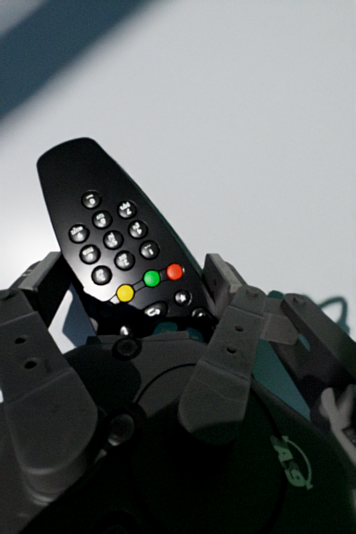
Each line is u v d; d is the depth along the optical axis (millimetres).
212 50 147
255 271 145
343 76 160
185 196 141
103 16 138
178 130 142
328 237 153
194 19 146
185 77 144
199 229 141
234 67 148
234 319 67
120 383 52
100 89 136
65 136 132
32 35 132
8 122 128
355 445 51
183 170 141
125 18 140
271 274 147
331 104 157
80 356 58
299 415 50
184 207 140
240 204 146
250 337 61
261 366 144
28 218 128
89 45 136
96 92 136
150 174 138
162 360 59
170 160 140
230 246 144
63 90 133
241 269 144
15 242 127
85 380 52
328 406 58
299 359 87
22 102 130
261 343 144
